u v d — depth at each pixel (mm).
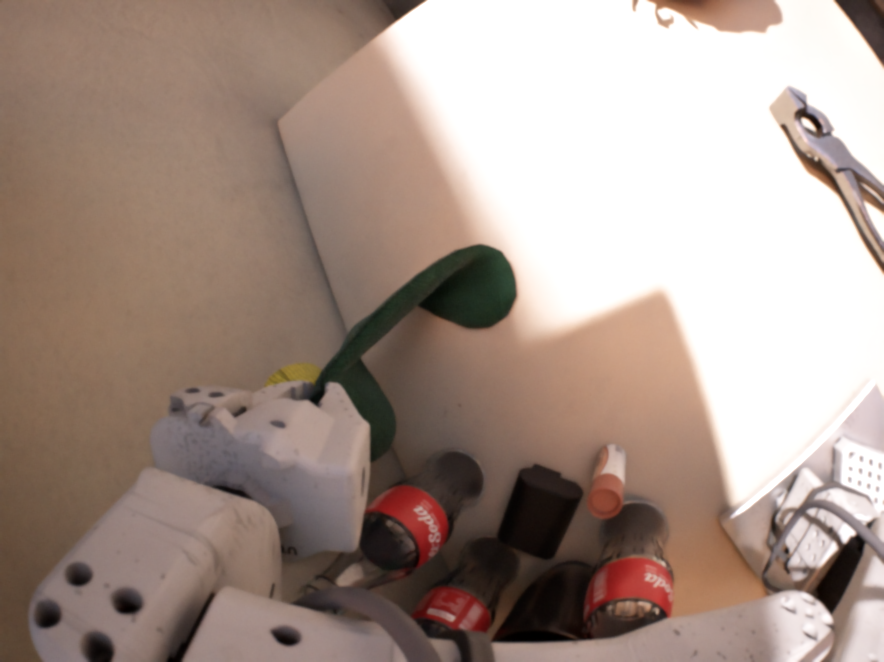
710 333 222
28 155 140
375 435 223
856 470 149
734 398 217
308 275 344
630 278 244
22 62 127
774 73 171
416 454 330
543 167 261
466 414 306
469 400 304
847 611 50
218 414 97
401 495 230
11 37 112
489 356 293
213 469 99
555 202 261
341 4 774
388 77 308
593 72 234
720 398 221
